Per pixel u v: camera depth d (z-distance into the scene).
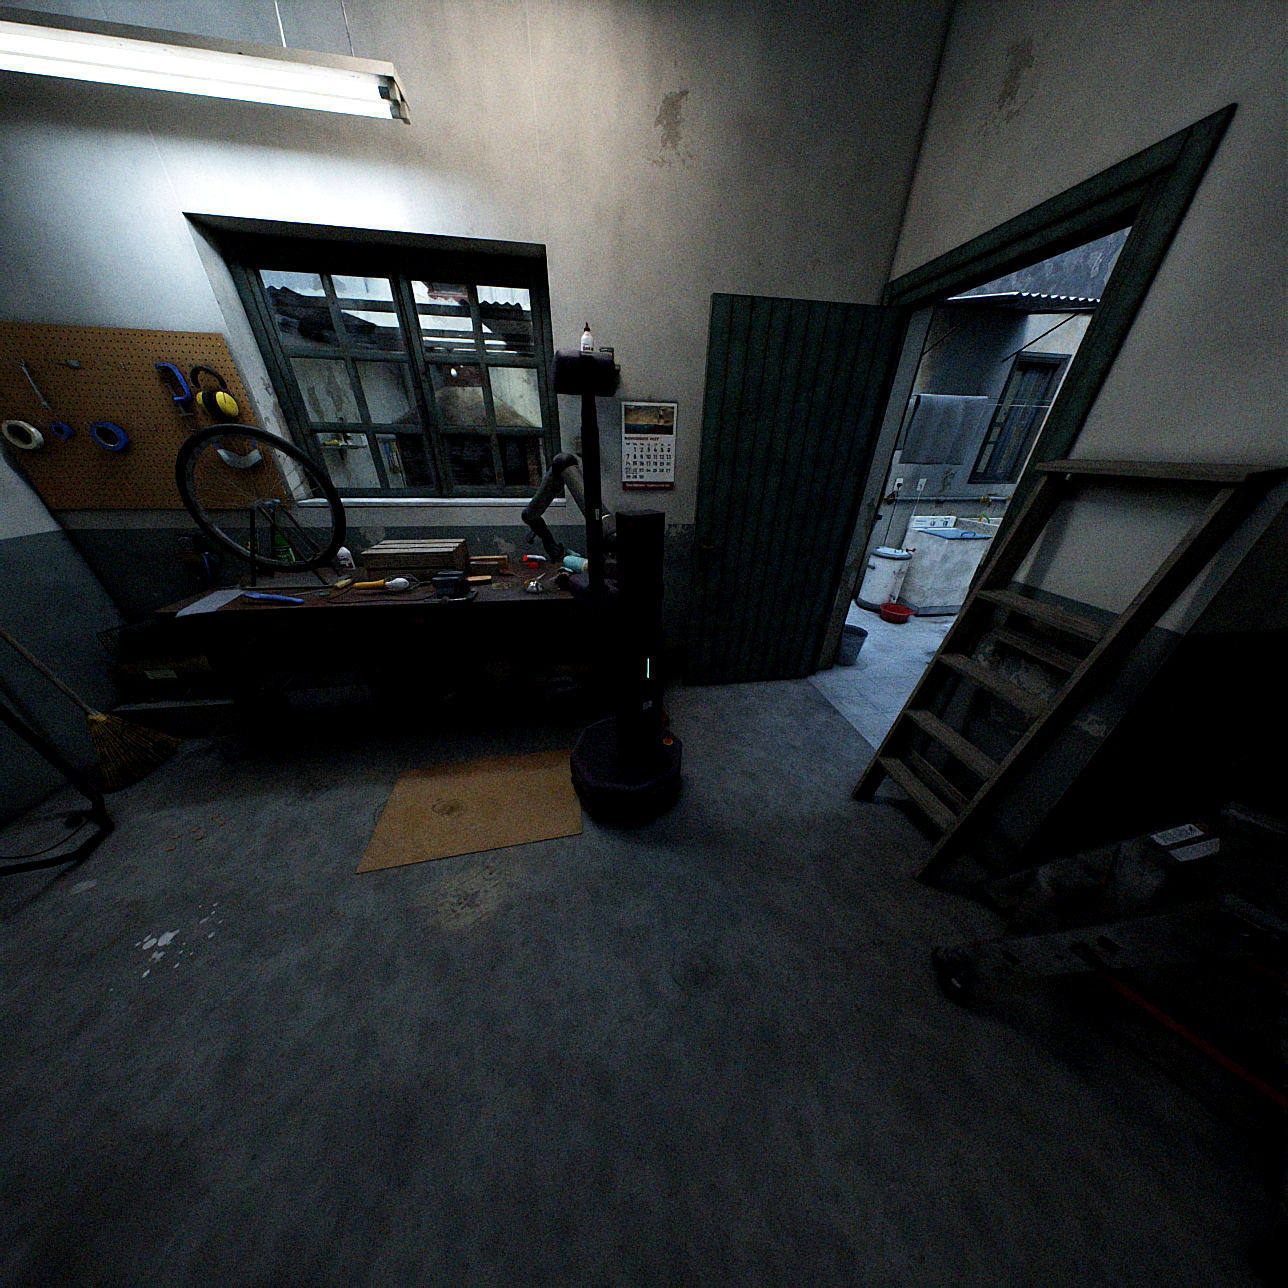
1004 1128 0.986
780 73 1.568
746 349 1.862
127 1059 1.067
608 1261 0.816
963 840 1.454
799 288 1.909
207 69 1.178
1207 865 1.630
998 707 1.530
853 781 2.007
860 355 1.944
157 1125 0.966
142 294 1.599
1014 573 1.396
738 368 1.894
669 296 1.851
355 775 1.982
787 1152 0.946
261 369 1.851
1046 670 1.361
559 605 1.880
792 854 1.640
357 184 1.543
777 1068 1.074
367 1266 0.806
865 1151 0.950
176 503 1.933
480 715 2.131
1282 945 0.703
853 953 1.322
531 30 1.429
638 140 1.598
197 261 1.578
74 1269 0.798
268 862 1.568
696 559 2.328
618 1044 1.111
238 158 1.470
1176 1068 1.089
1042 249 1.327
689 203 1.709
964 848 1.680
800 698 2.663
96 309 1.600
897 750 1.771
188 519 1.991
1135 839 1.095
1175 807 1.501
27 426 1.697
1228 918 0.745
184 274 1.589
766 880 1.540
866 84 1.618
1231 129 0.923
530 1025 1.144
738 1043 1.118
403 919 1.391
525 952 1.308
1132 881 1.020
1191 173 0.976
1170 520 1.054
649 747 1.677
